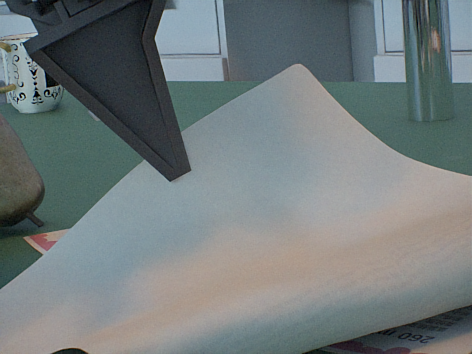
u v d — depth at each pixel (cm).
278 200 48.7
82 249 46.8
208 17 253.3
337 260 39.3
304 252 44.1
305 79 52.6
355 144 51.4
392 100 90.2
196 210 47.9
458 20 218.2
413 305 38.6
